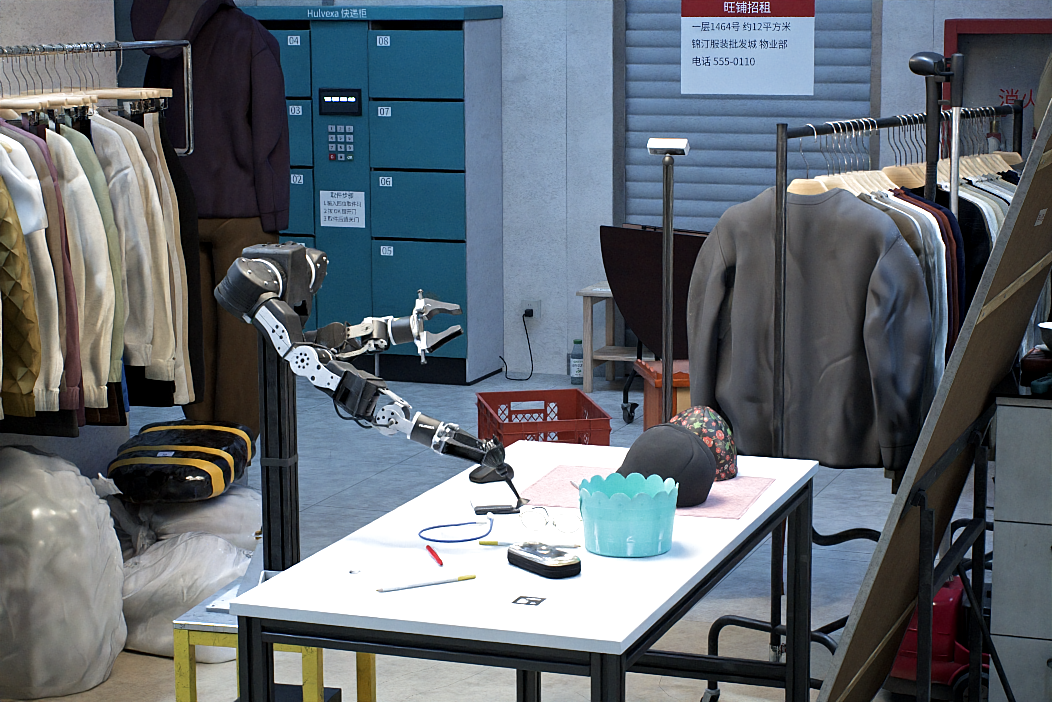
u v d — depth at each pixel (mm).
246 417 6796
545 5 9852
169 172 6021
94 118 5732
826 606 6320
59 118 5518
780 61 9555
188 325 6069
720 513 4478
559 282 10038
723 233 5259
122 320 5608
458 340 9769
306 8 9769
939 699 5495
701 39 9667
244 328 6709
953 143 5272
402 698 5528
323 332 4762
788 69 9548
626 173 9891
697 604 6349
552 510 4523
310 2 10266
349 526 7290
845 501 7597
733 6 9592
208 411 6907
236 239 6652
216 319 6843
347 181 9847
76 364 5444
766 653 5881
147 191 5763
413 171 10197
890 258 5020
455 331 4697
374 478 7997
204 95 6614
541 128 9952
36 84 6187
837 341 5105
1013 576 4829
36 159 5319
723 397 5316
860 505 7538
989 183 5612
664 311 4994
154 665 5810
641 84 9802
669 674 5122
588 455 5048
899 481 5200
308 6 9868
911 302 5034
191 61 6408
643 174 9862
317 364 4292
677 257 8704
